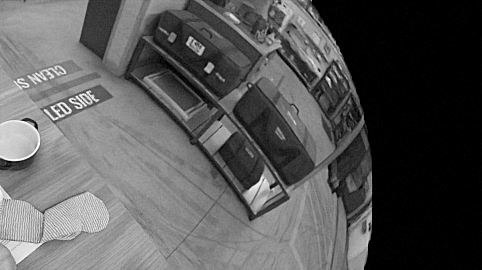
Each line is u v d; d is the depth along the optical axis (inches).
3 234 17.62
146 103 74.02
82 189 19.89
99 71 78.06
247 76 57.33
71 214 18.04
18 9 94.48
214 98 54.02
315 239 61.39
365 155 13.42
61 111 67.78
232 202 62.17
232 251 55.44
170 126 71.07
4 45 79.67
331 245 61.70
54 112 67.34
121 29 63.66
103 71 78.36
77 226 17.79
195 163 66.15
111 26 68.71
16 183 19.51
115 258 17.80
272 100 40.17
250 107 45.92
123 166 62.30
